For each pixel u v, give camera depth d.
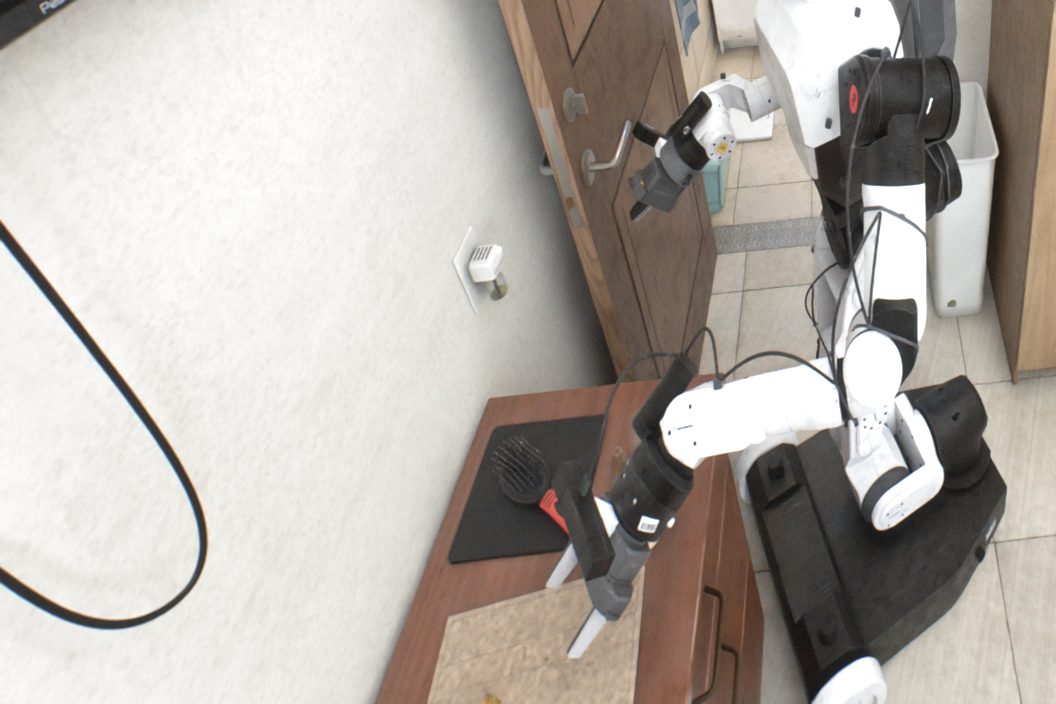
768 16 1.078
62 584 0.590
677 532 1.055
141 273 0.669
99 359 0.581
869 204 0.893
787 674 1.663
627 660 0.935
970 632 1.710
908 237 0.881
